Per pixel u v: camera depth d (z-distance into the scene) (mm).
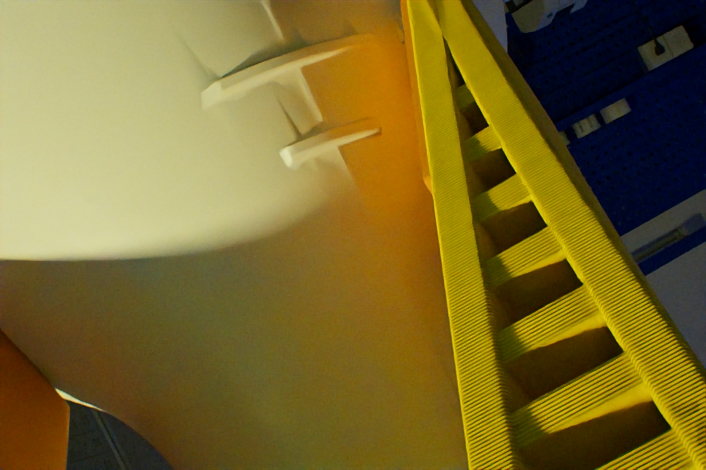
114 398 192
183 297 178
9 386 192
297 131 177
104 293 183
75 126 181
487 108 152
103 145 180
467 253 137
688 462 107
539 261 132
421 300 173
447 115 155
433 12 172
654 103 7183
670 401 111
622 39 7182
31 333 194
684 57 7034
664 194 7140
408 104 182
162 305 179
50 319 190
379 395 170
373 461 169
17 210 185
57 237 184
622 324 120
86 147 181
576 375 125
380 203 176
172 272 178
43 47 182
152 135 179
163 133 179
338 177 176
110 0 182
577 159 7052
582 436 117
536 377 125
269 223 175
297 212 175
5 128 184
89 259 183
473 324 129
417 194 178
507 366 125
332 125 178
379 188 177
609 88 7135
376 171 177
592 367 125
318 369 172
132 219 180
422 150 156
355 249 174
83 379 195
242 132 177
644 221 7098
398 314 172
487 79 156
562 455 117
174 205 178
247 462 175
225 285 176
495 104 152
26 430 191
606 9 7180
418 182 179
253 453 174
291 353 173
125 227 180
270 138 177
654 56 6956
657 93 7193
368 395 170
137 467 6371
